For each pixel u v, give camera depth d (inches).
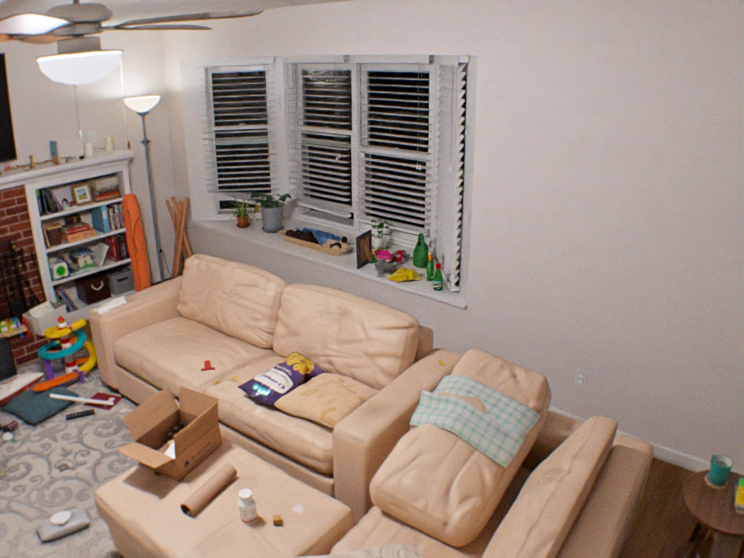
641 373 118.03
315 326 124.90
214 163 210.96
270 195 192.88
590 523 69.21
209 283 145.01
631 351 118.41
